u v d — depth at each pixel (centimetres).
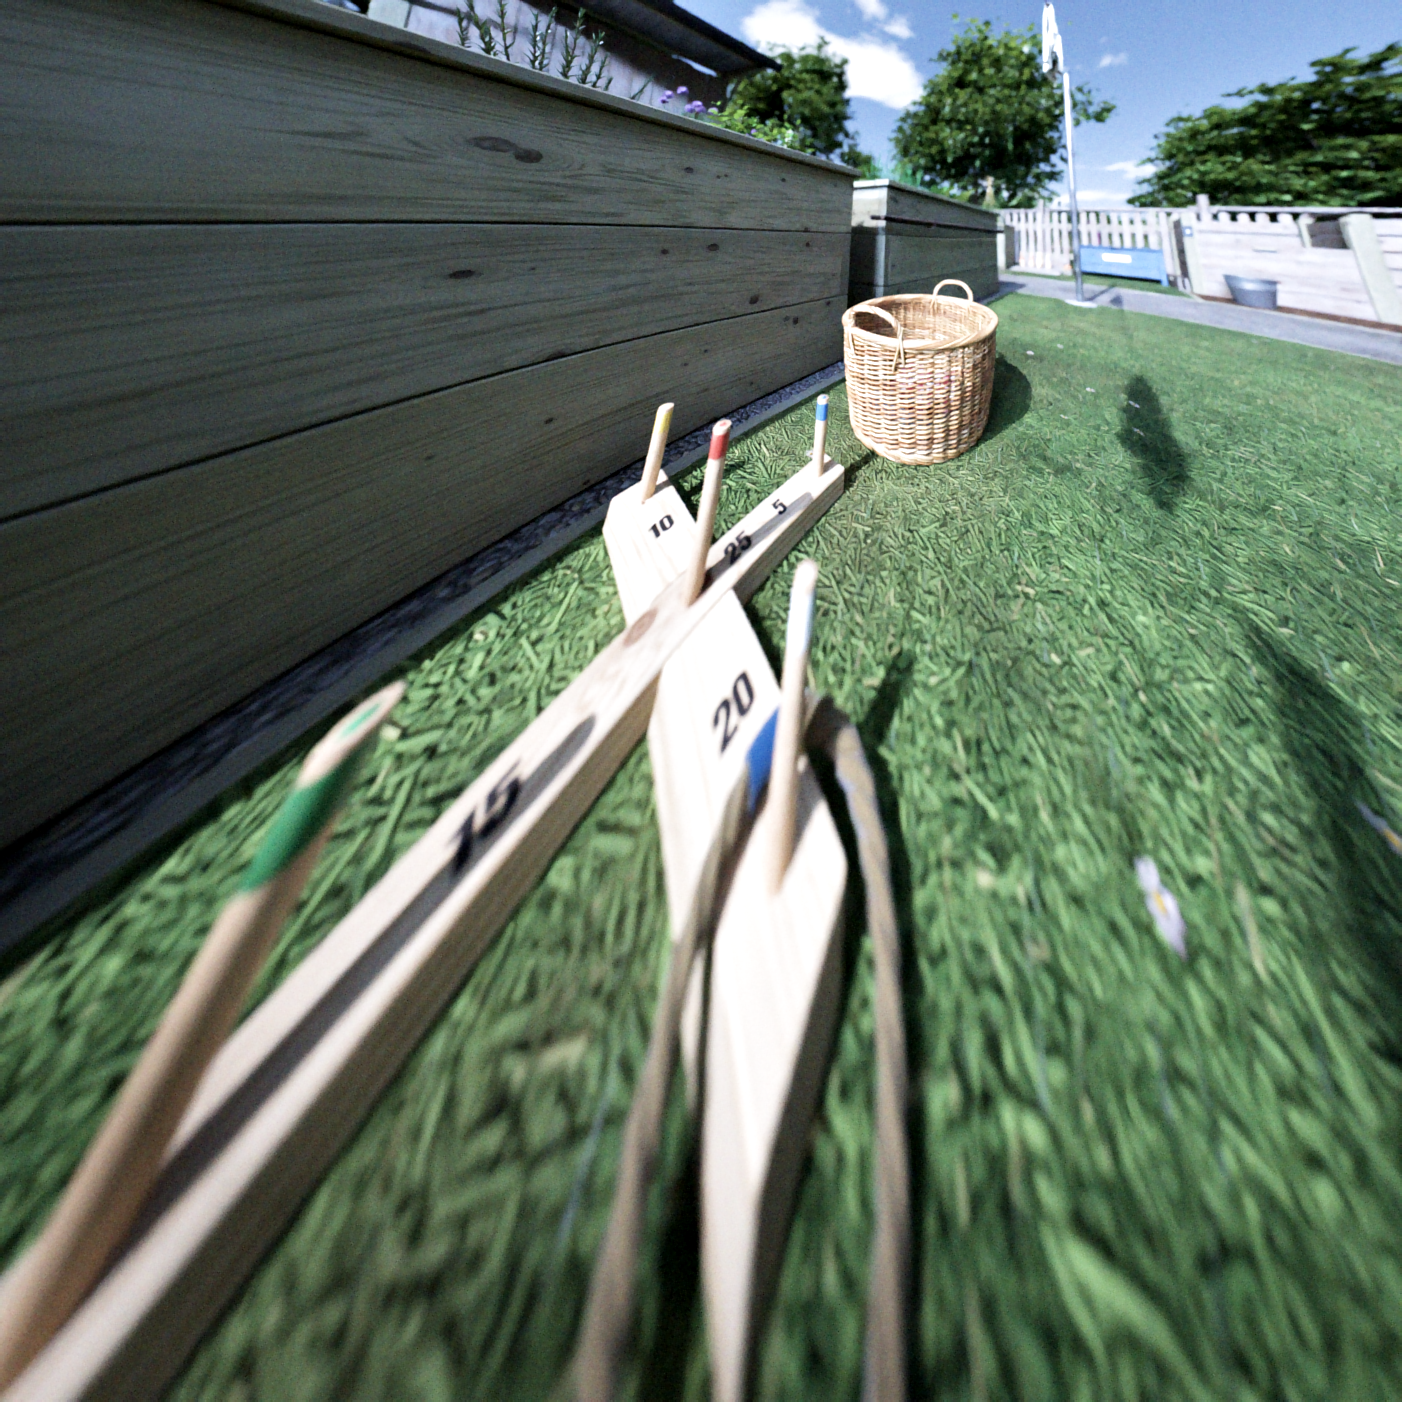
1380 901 32.5
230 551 39.2
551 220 51.8
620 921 27.8
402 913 27.4
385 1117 25.8
